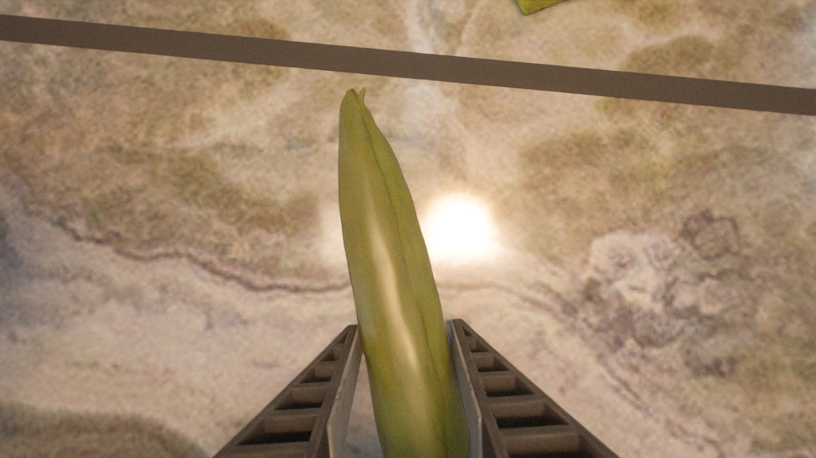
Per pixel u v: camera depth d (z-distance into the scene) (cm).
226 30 18.8
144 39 18.7
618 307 17.2
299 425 10.1
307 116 18.3
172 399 16.8
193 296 17.3
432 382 13.4
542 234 17.6
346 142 15.3
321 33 18.7
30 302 17.3
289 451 8.7
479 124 18.2
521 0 18.4
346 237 14.7
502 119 18.2
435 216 17.7
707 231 17.6
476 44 18.6
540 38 18.7
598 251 17.5
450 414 13.5
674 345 17.0
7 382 16.9
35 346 17.1
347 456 16.5
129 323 17.2
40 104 18.4
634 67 18.5
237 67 18.6
